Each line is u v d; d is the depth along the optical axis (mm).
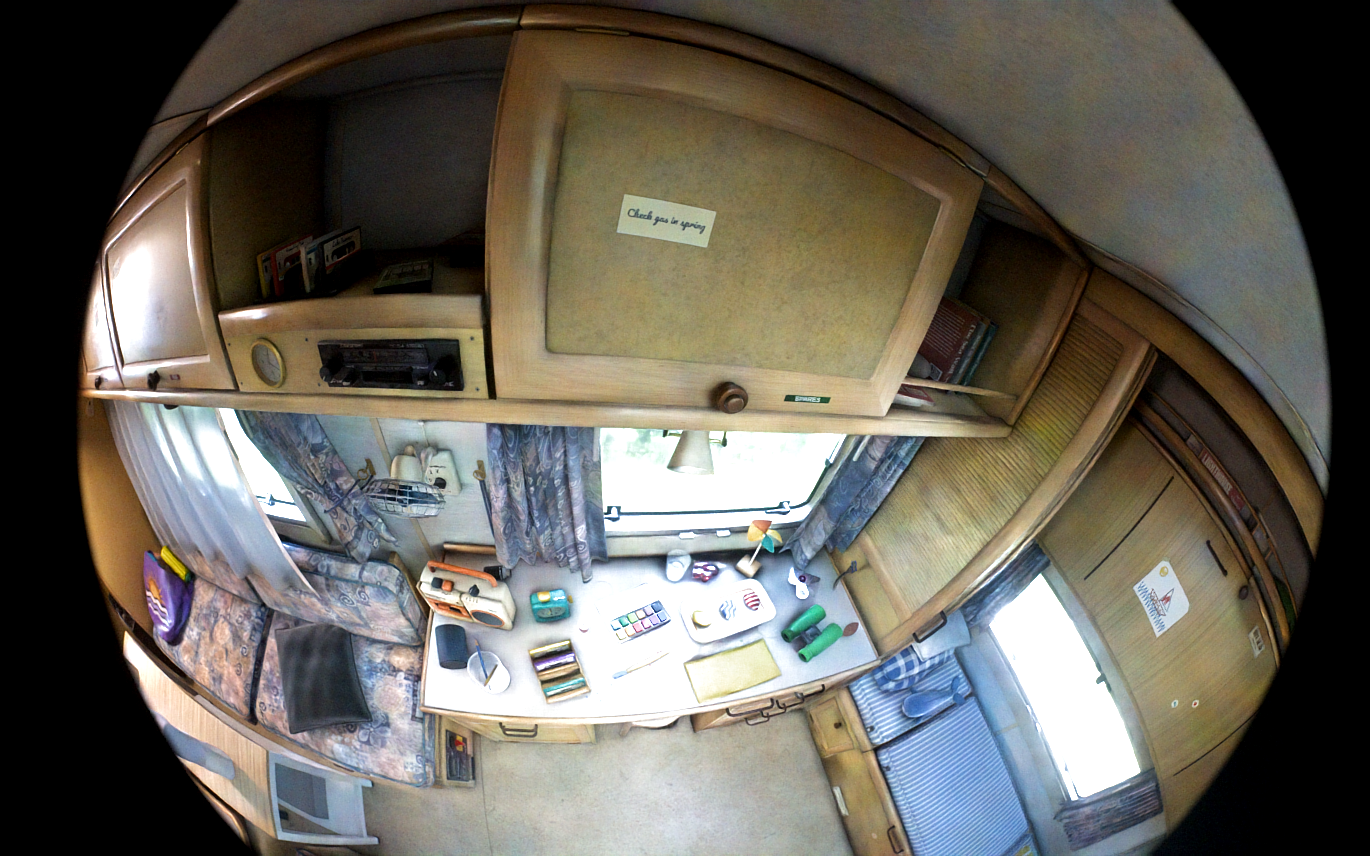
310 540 765
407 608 821
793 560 1206
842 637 987
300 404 297
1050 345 551
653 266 342
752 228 338
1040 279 559
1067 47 57
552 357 371
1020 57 94
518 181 257
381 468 723
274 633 613
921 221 359
